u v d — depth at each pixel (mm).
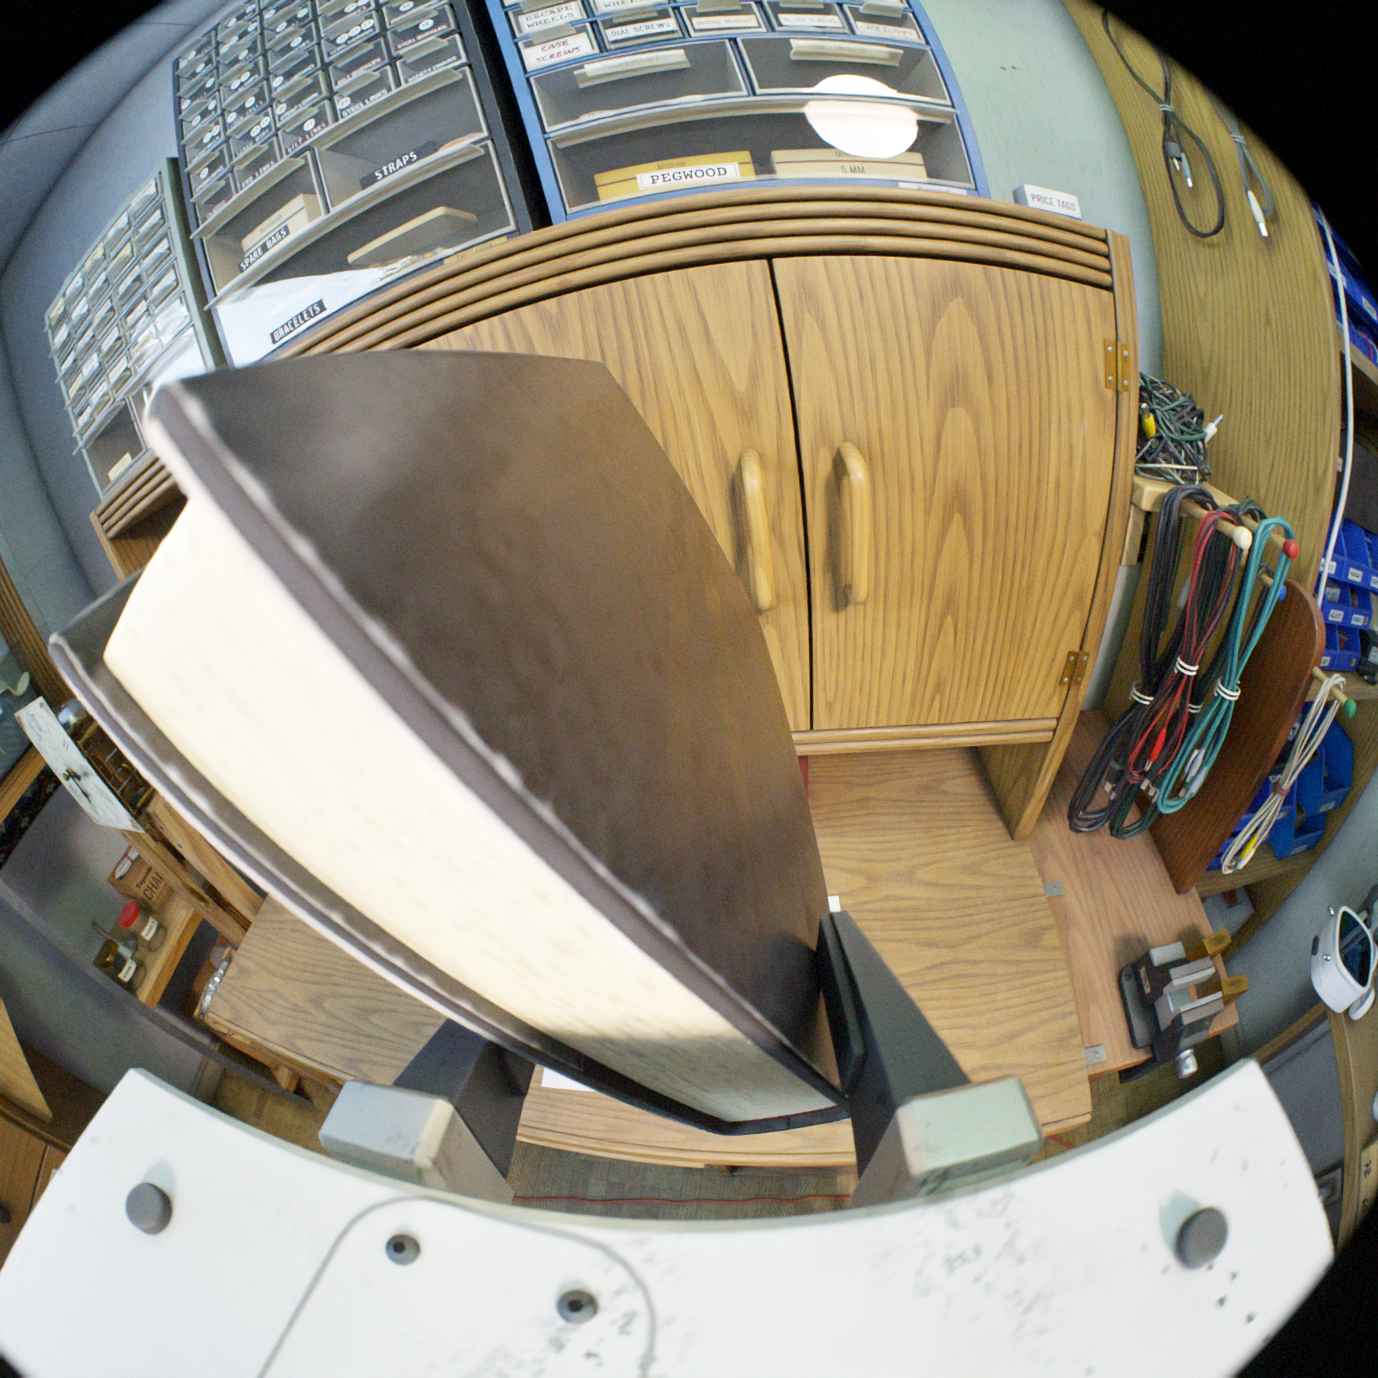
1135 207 183
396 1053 496
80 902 817
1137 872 448
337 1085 752
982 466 288
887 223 194
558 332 283
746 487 307
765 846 89
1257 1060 288
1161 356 316
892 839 576
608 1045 74
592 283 261
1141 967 347
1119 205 196
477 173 247
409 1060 488
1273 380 139
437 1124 51
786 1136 370
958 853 536
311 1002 559
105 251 201
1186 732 336
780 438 312
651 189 240
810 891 112
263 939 650
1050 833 533
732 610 172
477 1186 55
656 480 148
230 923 856
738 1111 99
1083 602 328
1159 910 402
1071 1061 326
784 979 71
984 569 338
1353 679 209
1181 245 155
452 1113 54
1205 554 205
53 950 706
